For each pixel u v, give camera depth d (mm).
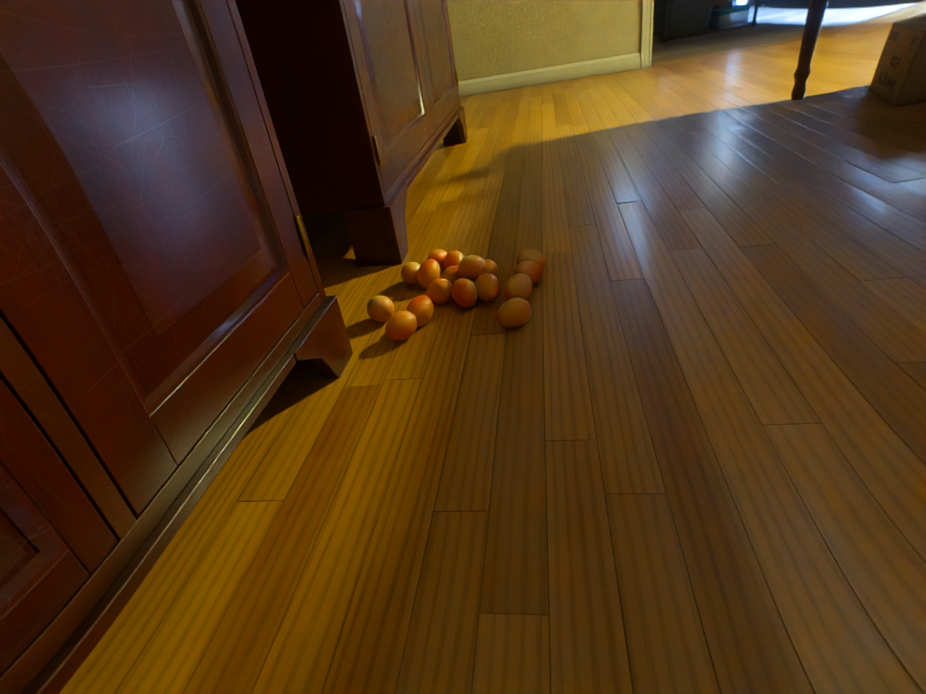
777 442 563
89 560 386
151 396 459
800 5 4891
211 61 570
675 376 681
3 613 338
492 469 587
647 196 1281
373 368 805
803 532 471
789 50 2872
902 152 1255
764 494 510
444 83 1866
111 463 408
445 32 1925
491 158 1871
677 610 429
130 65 455
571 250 1080
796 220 1033
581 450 593
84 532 383
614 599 444
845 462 529
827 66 2300
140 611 503
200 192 531
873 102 1671
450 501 557
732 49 3314
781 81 2214
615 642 415
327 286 1106
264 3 943
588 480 555
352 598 480
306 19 948
